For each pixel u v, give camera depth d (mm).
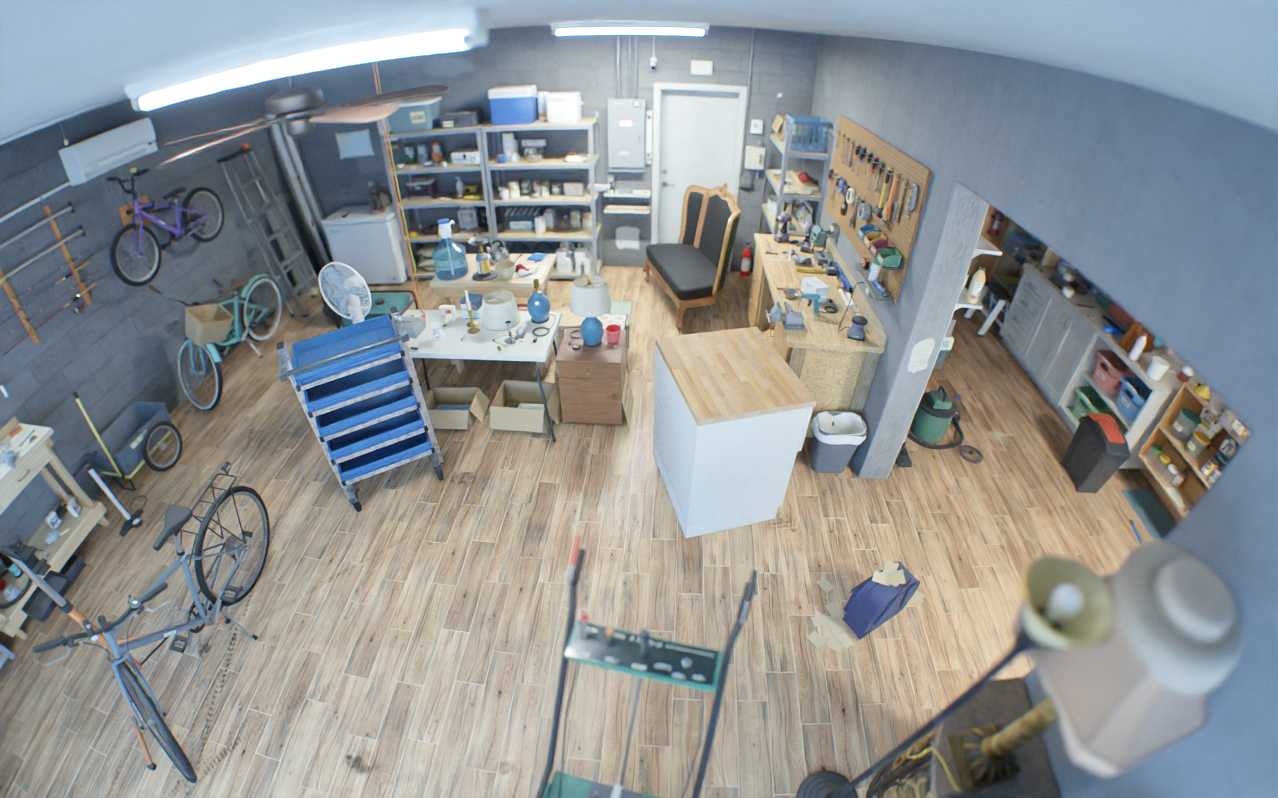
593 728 2232
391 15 950
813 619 2674
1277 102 337
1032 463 3580
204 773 1831
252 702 2158
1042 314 4205
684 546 3066
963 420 3980
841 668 2448
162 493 3200
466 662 2463
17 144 2134
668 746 2171
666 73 4719
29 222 2367
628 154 5149
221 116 4064
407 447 3262
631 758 2125
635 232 5818
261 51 1087
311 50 1108
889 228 2982
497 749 2131
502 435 3802
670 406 2998
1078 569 884
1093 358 3634
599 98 4909
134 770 1746
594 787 1567
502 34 4522
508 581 2854
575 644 1639
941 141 2318
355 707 2221
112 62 479
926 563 2930
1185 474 2817
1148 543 859
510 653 2516
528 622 2660
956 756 1344
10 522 2339
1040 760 1298
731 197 4642
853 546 3049
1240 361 839
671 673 1566
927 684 2344
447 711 2255
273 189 5041
